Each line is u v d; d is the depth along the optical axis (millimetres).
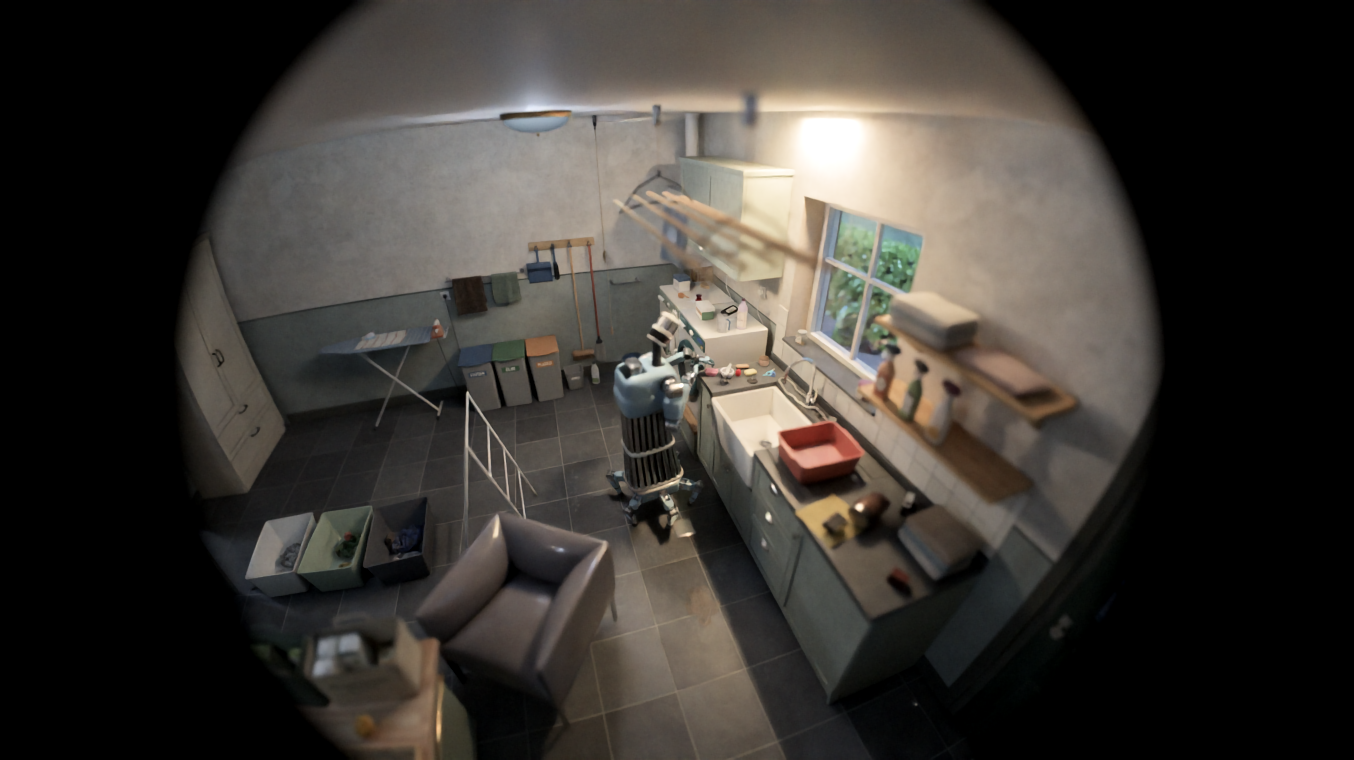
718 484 3261
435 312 4158
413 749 1217
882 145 1944
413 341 3844
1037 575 1499
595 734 2001
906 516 2031
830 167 2342
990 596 1731
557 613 1864
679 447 3896
